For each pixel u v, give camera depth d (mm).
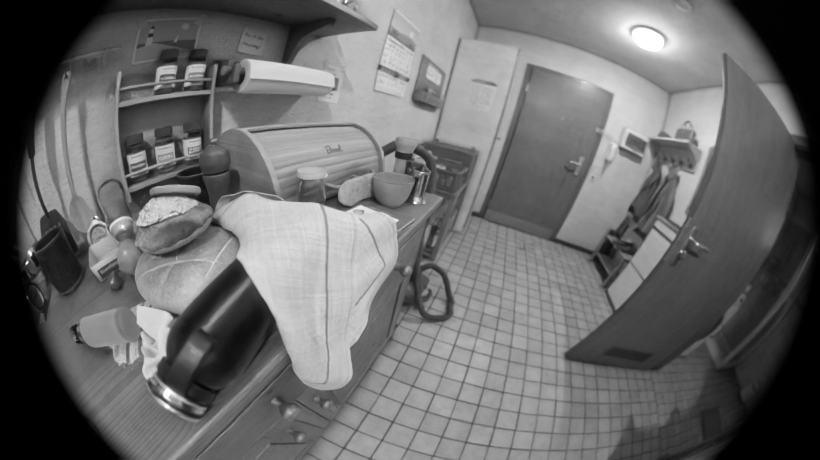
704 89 551
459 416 656
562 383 803
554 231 2378
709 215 396
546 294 1519
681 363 688
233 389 104
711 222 396
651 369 747
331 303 225
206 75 244
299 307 178
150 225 125
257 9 207
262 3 189
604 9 581
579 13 786
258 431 140
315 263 213
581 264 2040
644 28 500
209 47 212
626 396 617
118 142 119
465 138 1793
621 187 1853
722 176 311
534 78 1722
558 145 1953
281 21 298
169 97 180
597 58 1337
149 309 100
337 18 324
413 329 1096
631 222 1824
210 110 276
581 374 845
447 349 1004
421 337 1055
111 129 108
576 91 1615
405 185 453
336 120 737
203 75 225
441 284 1474
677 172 1077
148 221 119
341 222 262
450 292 1309
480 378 854
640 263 1257
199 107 282
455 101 1671
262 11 223
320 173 331
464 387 803
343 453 423
